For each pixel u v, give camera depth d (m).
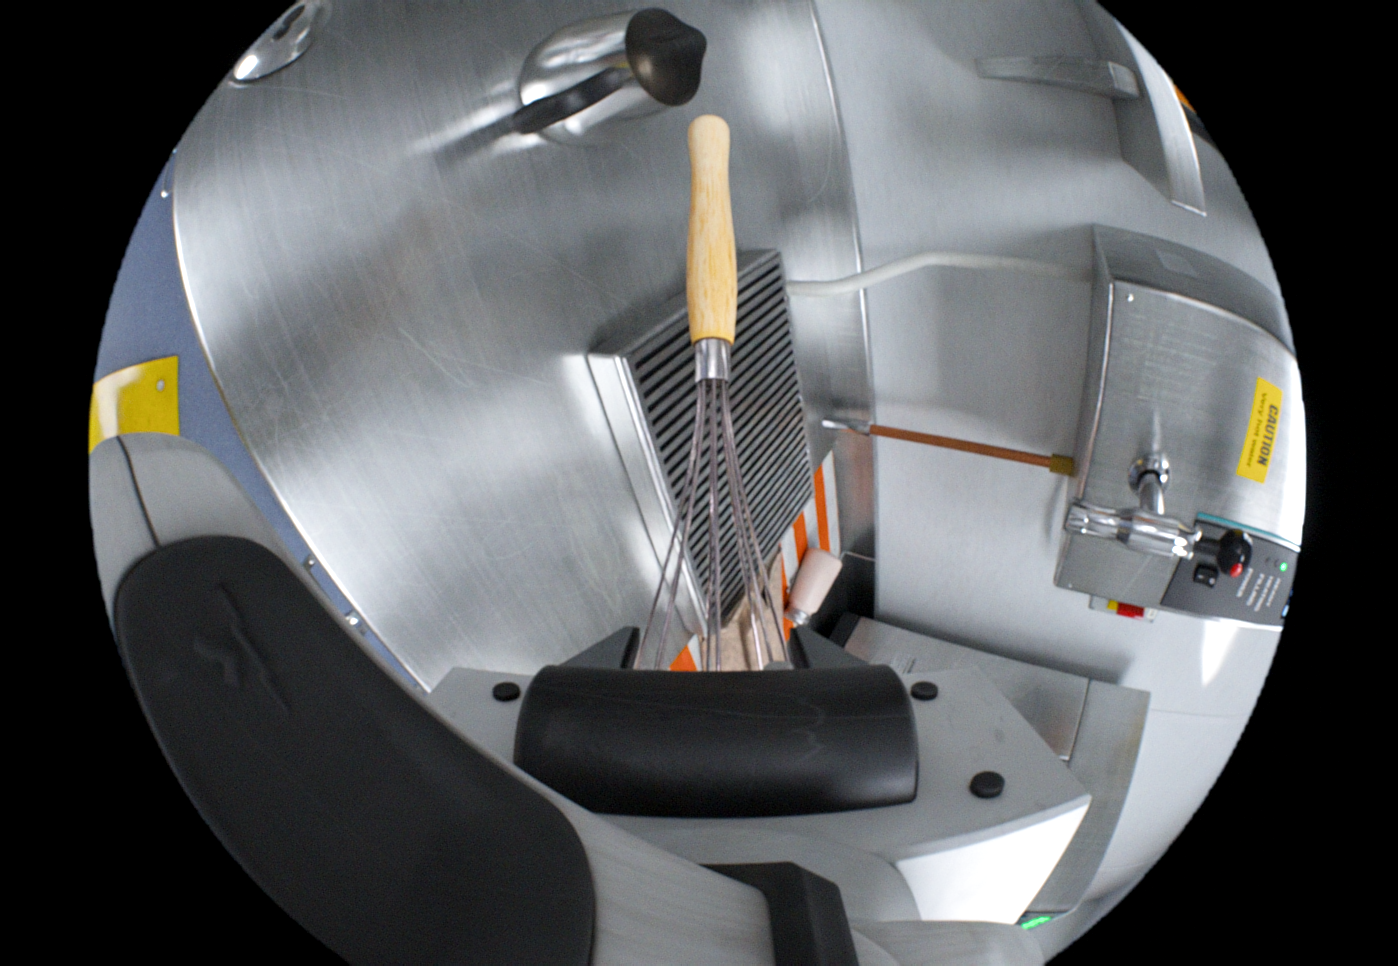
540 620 0.409
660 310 0.438
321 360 0.243
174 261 0.586
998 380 0.632
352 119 0.214
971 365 0.645
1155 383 0.327
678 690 0.083
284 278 0.214
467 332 0.317
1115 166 0.384
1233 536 0.260
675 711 0.079
